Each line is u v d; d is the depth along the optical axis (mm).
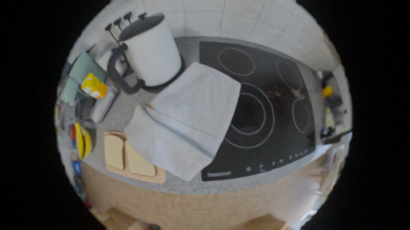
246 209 973
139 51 174
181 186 270
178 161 284
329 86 308
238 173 281
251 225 775
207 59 365
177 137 278
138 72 243
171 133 275
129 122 306
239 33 373
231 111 317
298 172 1089
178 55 286
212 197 1028
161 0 176
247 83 348
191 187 271
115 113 310
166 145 280
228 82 340
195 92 329
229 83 339
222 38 409
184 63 336
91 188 789
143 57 194
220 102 322
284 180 1069
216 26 345
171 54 244
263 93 343
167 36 192
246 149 298
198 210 972
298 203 896
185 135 301
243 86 344
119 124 302
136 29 128
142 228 745
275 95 345
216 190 271
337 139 179
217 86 334
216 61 364
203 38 403
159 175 264
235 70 359
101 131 290
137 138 268
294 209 861
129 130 287
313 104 360
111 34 226
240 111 324
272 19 234
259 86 349
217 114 314
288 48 375
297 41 291
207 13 275
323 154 1145
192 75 332
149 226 740
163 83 309
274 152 297
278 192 1023
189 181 275
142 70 233
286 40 325
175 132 286
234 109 324
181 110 302
